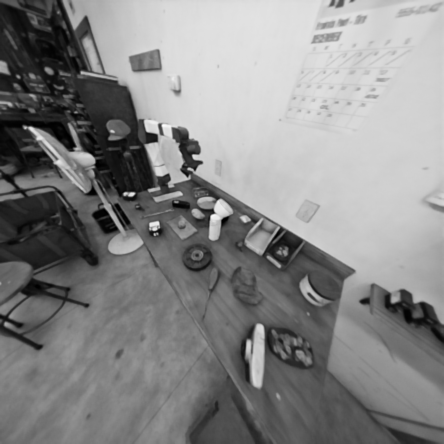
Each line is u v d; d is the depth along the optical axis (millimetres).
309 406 334
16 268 798
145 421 758
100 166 1758
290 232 713
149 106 1288
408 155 377
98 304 1146
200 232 744
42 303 1109
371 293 532
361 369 782
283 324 459
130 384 849
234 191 932
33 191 2205
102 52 1551
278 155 626
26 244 970
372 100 381
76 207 2029
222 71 653
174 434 739
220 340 409
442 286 431
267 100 567
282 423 311
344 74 397
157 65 941
